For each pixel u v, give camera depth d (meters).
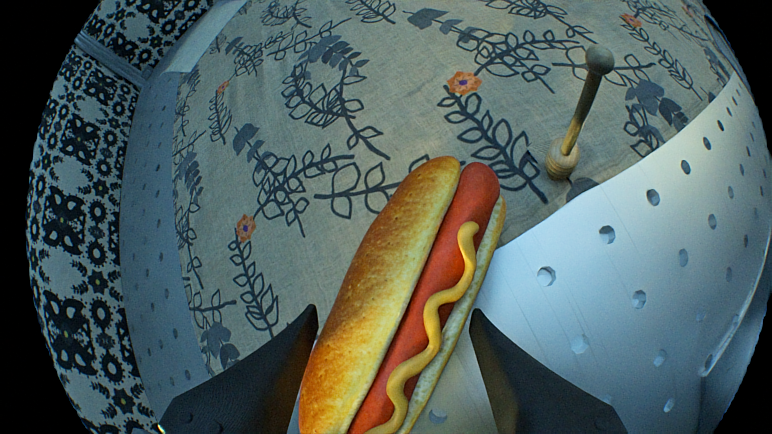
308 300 0.208
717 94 0.130
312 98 0.252
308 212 0.224
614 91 0.173
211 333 0.232
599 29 0.186
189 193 0.284
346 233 0.210
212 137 0.292
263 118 0.268
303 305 0.209
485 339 0.102
